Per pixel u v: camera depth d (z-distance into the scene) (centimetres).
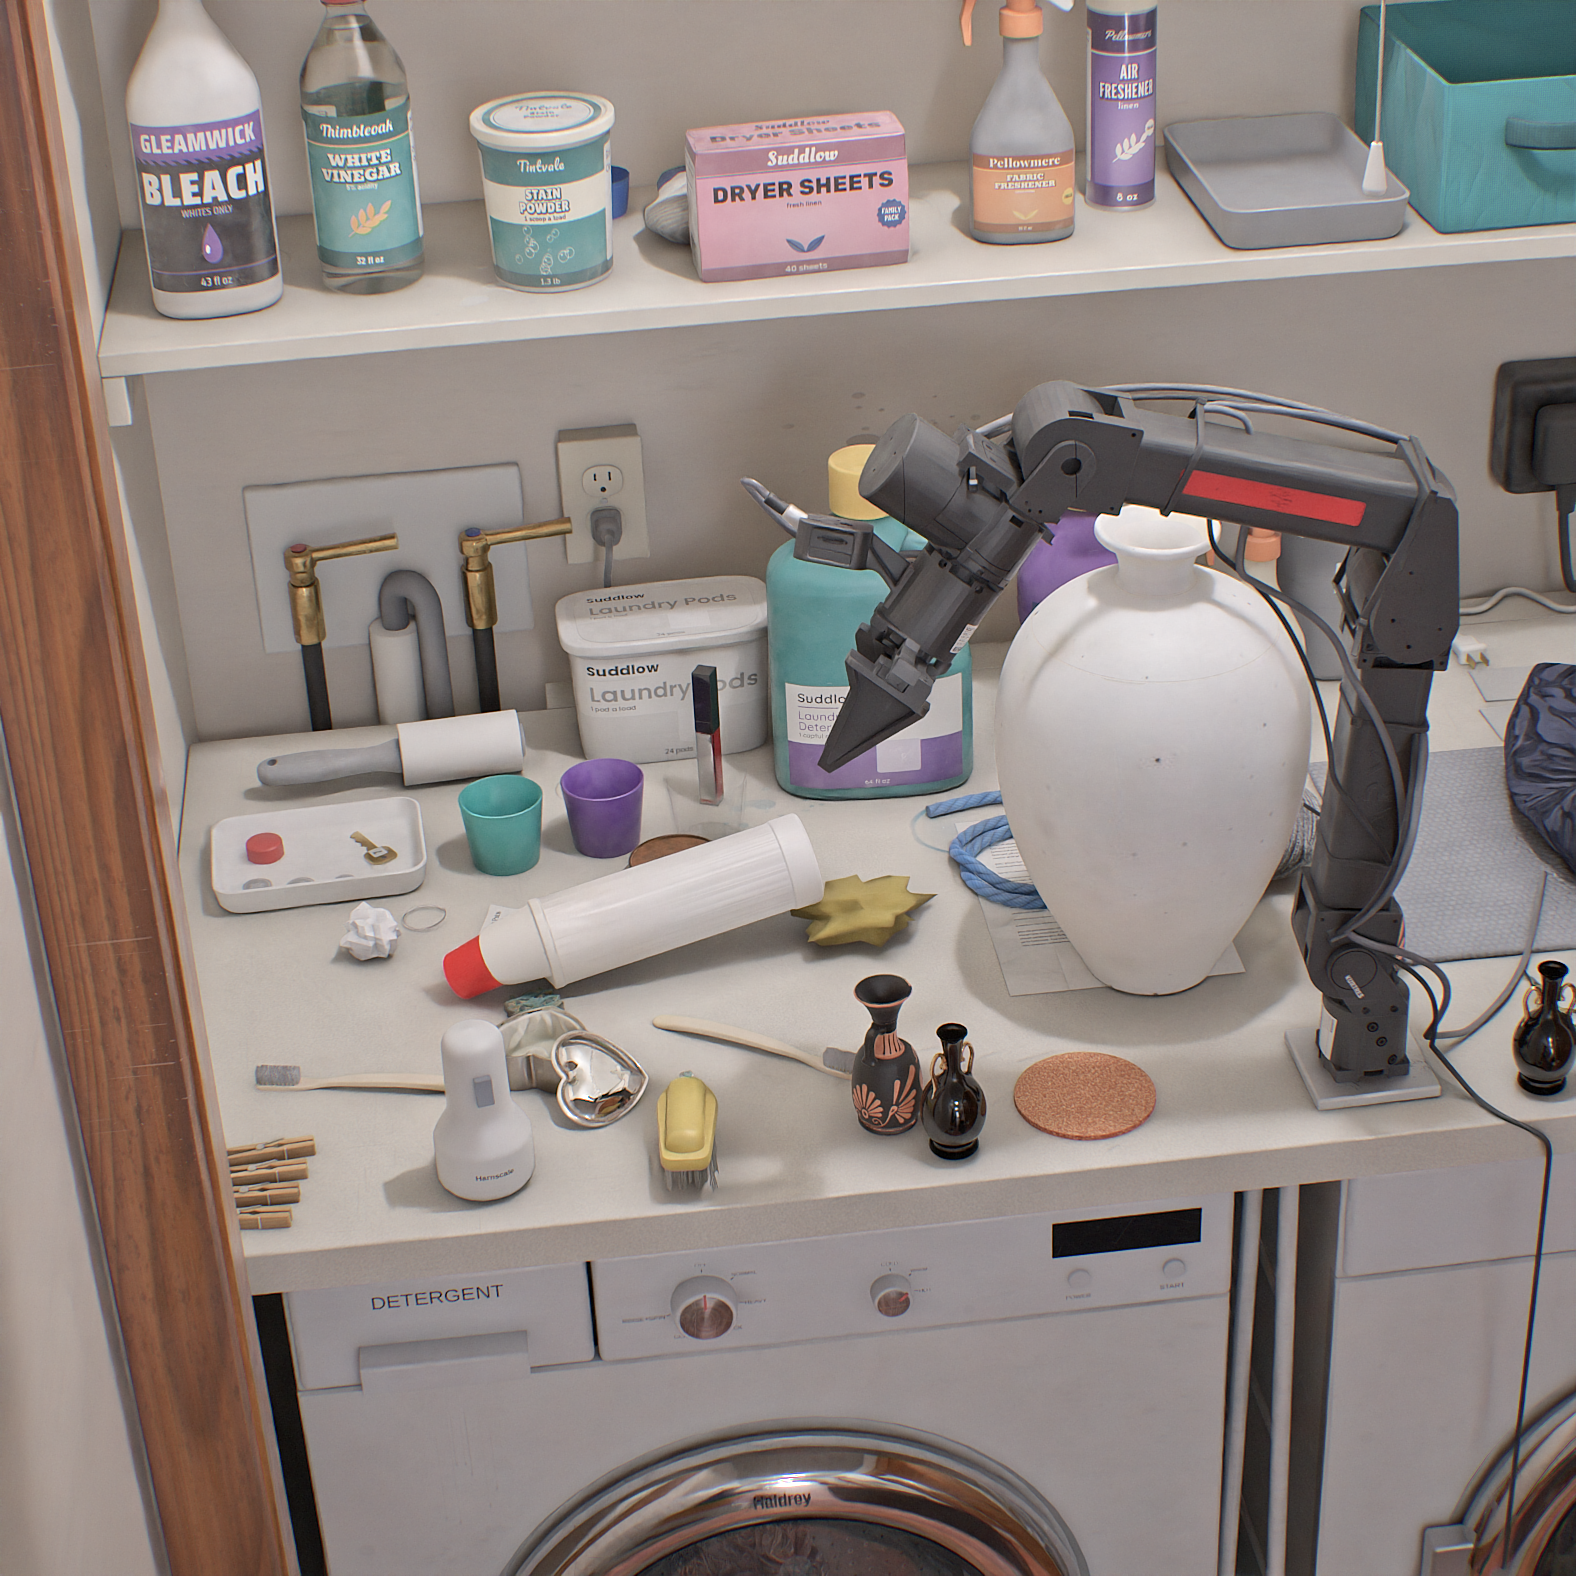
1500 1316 231.3
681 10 249.4
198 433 262.7
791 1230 210.3
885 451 194.0
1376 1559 242.6
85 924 178.1
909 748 251.9
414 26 247.5
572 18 248.7
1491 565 284.0
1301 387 272.8
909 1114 213.9
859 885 237.7
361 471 266.3
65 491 164.6
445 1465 226.4
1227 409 194.8
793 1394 226.8
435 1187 211.8
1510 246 237.9
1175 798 211.8
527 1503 229.2
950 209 247.9
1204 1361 230.0
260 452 264.3
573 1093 217.0
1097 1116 215.0
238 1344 196.6
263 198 231.3
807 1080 220.9
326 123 229.8
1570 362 272.0
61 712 171.1
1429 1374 233.4
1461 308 270.7
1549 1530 237.3
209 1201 189.5
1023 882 242.4
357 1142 216.6
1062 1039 223.9
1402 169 245.1
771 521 273.3
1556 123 233.0
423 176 253.8
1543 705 245.8
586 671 256.3
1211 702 210.5
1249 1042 222.6
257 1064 225.3
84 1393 180.1
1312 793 241.3
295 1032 228.7
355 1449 224.6
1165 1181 212.0
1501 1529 236.9
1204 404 195.2
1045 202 238.3
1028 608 251.0
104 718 171.7
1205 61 256.7
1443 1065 219.1
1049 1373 228.7
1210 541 200.7
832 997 229.8
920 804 253.5
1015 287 234.9
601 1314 220.5
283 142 251.0
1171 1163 211.3
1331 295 268.7
